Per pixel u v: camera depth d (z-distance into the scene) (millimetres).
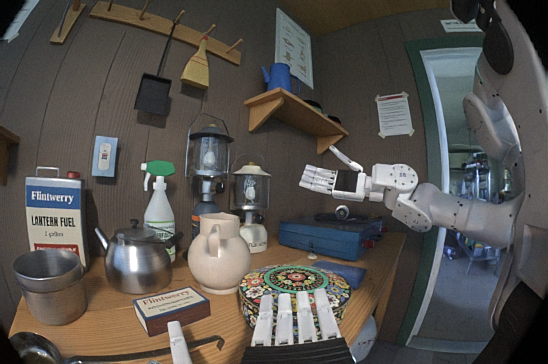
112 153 450
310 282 297
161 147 604
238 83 834
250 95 889
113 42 419
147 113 558
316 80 1366
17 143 225
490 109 207
